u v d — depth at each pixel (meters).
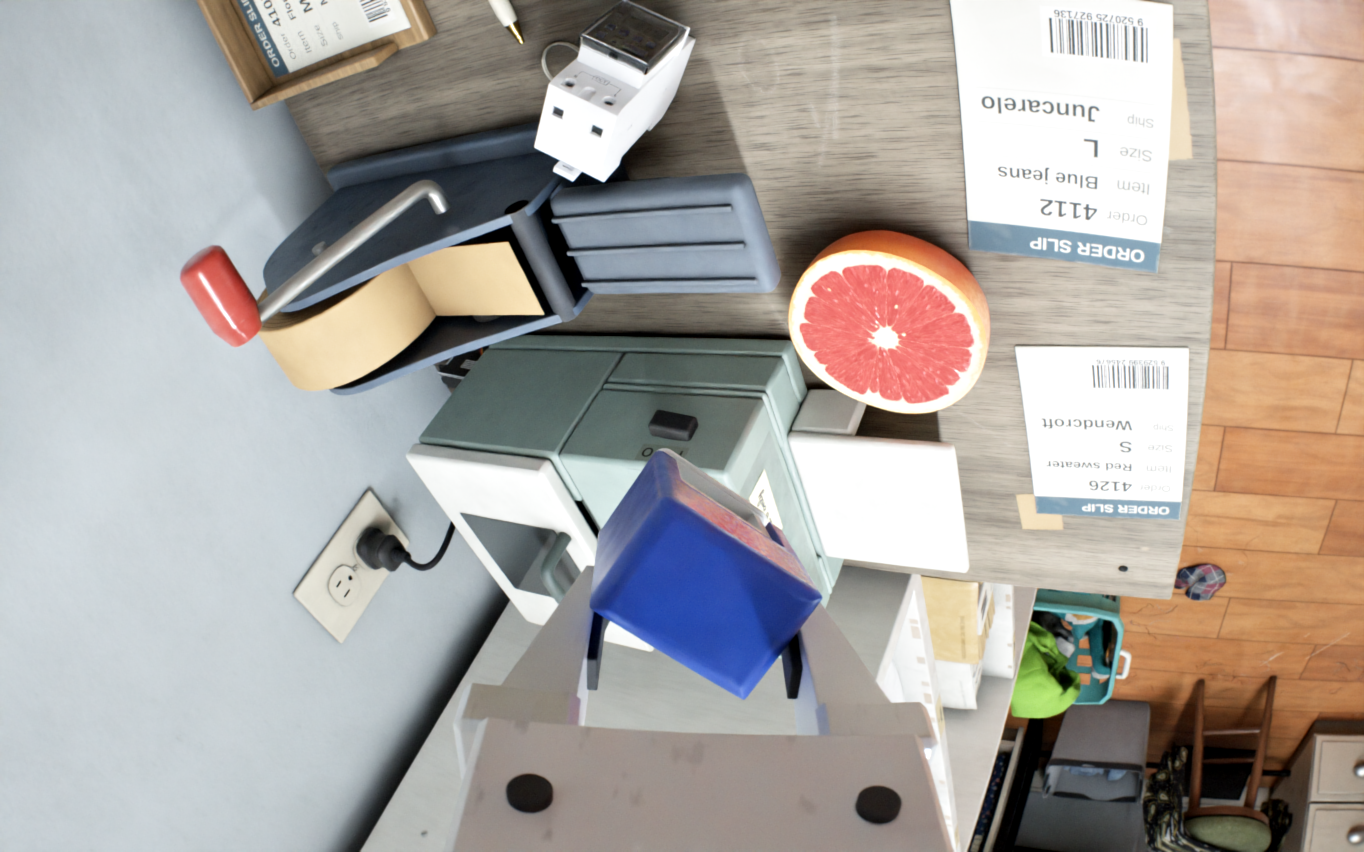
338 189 0.586
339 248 0.424
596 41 0.365
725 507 0.194
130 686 0.502
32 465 0.439
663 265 0.443
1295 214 1.090
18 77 0.394
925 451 0.491
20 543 0.429
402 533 0.738
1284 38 0.911
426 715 0.773
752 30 0.403
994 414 0.517
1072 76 0.346
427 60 0.497
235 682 0.586
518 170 0.480
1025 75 0.357
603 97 0.369
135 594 0.511
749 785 0.108
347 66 0.478
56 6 0.406
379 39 0.482
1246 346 1.303
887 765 0.111
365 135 0.567
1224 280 1.243
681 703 0.677
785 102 0.427
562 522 0.550
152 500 0.525
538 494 0.537
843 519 0.568
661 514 0.155
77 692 0.461
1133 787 2.204
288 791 0.625
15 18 0.380
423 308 0.502
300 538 0.646
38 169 0.423
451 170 0.522
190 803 0.537
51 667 0.444
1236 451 1.466
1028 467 0.536
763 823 0.101
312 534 0.657
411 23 0.465
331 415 0.670
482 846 0.094
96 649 0.479
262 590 0.613
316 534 0.660
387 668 0.730
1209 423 1.456
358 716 0.698
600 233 0.444
